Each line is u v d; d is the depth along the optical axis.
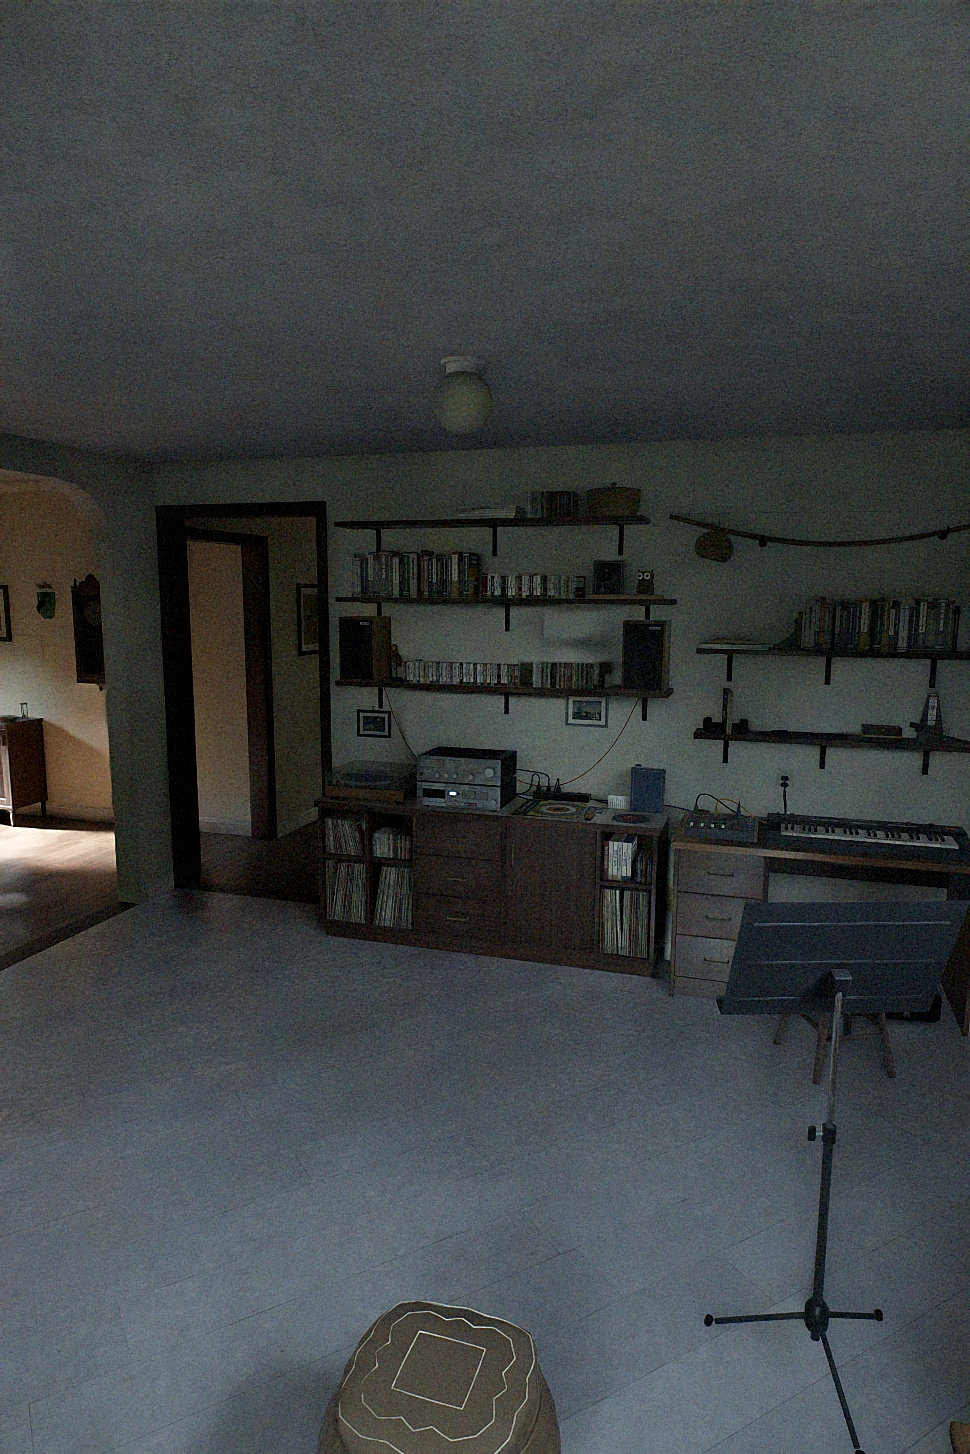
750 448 4.220
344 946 4.654
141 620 5.158
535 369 2.955
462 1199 2.716
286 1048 3.609
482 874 4.436
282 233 1.847
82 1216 2.633
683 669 4.457
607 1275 2.416
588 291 2.191
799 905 1.901
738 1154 2.941
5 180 1.615
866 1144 2.998
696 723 4.475
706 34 1.183
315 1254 2.487
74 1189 2.752
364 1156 2.920
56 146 1.490
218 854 6.274
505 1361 1.793
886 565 4.118
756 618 4.320
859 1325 2.255
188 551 6.574
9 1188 2.755
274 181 1.613
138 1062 3.496
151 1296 2.335
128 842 5.232
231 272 2.073
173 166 1.558
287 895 5.432
